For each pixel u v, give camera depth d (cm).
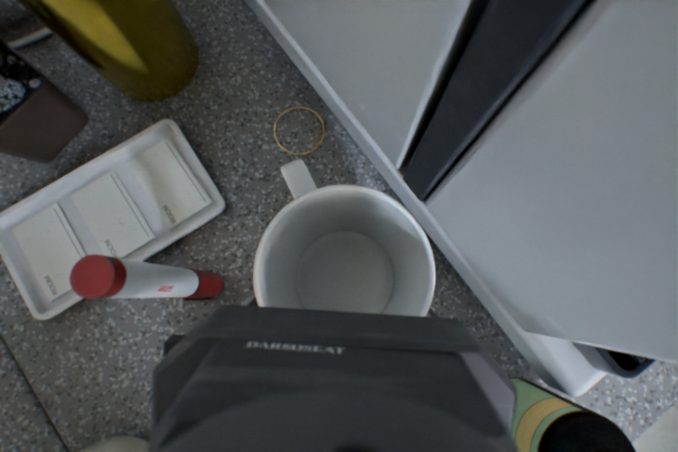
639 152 8.6
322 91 27.3
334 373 10.6
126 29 23.3
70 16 21.1
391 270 27.3
